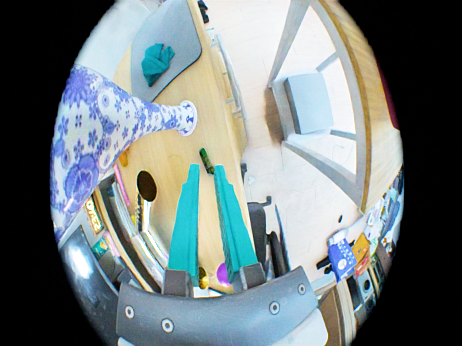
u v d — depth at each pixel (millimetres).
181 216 64
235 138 331
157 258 203
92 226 141
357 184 102
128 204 251
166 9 74
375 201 60
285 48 233
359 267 489
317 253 947
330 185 719
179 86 131
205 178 164
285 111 566
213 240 199
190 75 123
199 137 147
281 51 257
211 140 145
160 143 167
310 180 771
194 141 151
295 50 493
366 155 68
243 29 537
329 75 450
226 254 57
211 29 579
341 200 707
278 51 278
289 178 820
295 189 830
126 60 127
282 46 232
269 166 837
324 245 893
